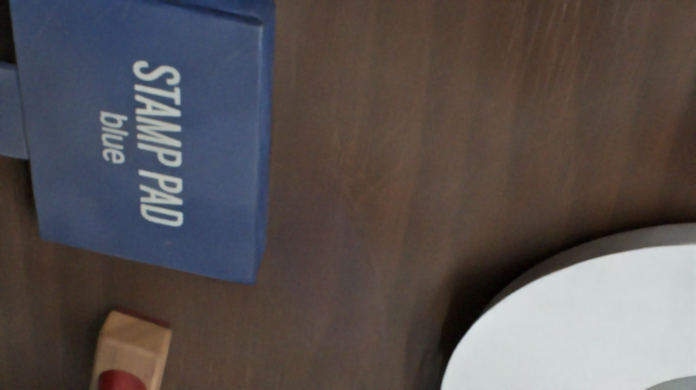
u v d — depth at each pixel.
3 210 0.517
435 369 0.536
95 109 0.448
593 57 0.419
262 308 0.529
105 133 0.455
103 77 0.438
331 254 0.501
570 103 0.433
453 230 0.481
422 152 0.459
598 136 0.440
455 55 0.428
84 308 0.549
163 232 0.484
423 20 0.421
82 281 0.537
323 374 0.551
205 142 0.450
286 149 0.469
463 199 0.470
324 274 0.509
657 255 0.447
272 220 0.494
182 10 0.414
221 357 0.555
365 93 0.445
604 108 0.432
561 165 0.452
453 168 0.461
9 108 0.455
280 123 0.461
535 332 0.484
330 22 0.428
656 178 0.448
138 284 0.533
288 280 0.515
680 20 0.404
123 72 0.435
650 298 0.462
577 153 0.447
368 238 0.492
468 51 0.426
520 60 0.425
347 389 0.555
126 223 0.484
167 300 0.536
